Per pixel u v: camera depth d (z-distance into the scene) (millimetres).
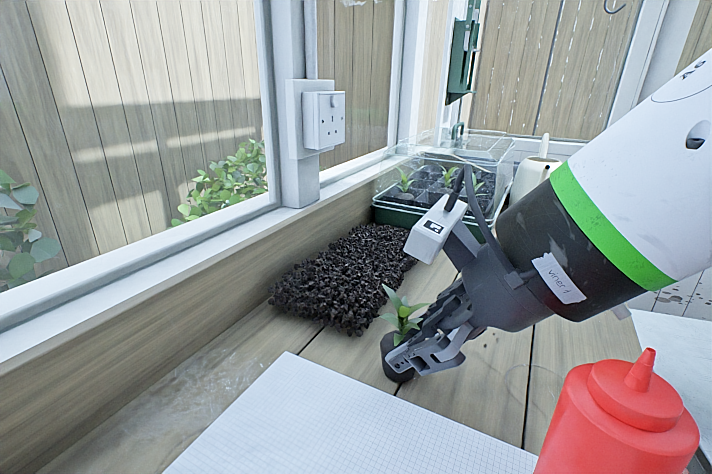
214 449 317
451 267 635
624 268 213
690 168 183
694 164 182
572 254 226
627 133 210
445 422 347
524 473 303
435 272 618
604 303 237
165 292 372
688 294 1441
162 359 386
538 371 412
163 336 381
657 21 1173
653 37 1190
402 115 1073
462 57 1188
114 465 303
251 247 477
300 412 353
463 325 297
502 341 458
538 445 328
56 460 306
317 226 618
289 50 544
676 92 196
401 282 564
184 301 396
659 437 161
